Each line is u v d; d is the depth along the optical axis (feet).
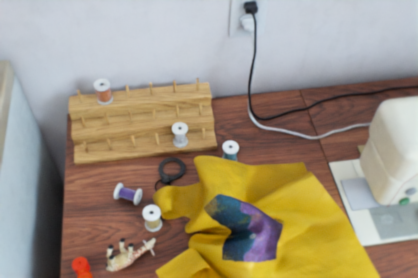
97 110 3.012
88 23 2.791
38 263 2.971
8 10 2.642
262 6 2.863
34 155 3.168
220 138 3.147
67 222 2.749
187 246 2.662
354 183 2.919
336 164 3.016
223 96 3.477
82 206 2.816
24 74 3.026
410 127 2.263
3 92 2.677
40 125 3.428
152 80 3.239
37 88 3.139
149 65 3.126
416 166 2.241
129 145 3.054
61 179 3.998
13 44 2.829
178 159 3.016
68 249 2.644
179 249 2.650
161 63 3.128
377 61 3.428
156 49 3.027
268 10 2.915
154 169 2.987
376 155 2.482
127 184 2.915
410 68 3.544
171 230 2.723
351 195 2.865
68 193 2.871
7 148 2.621
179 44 3.023
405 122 2.283
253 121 3.192
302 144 3.122
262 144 3.119
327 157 3.057
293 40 3.143
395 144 2.274
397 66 3.504
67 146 3.094
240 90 3.454
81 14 2.735
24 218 2.787
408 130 2.254
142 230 2.721
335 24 3.087
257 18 2.930
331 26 3.096
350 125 3.228
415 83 3.485
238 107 3.321
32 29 2.766
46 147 3.531
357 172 2.979
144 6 2.756
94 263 2.594
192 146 3.054
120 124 3.036
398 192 2.441
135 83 3.238
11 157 2.674
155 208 2.651
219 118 3.256
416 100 2.376
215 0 2.797
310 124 3.230
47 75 3.062
